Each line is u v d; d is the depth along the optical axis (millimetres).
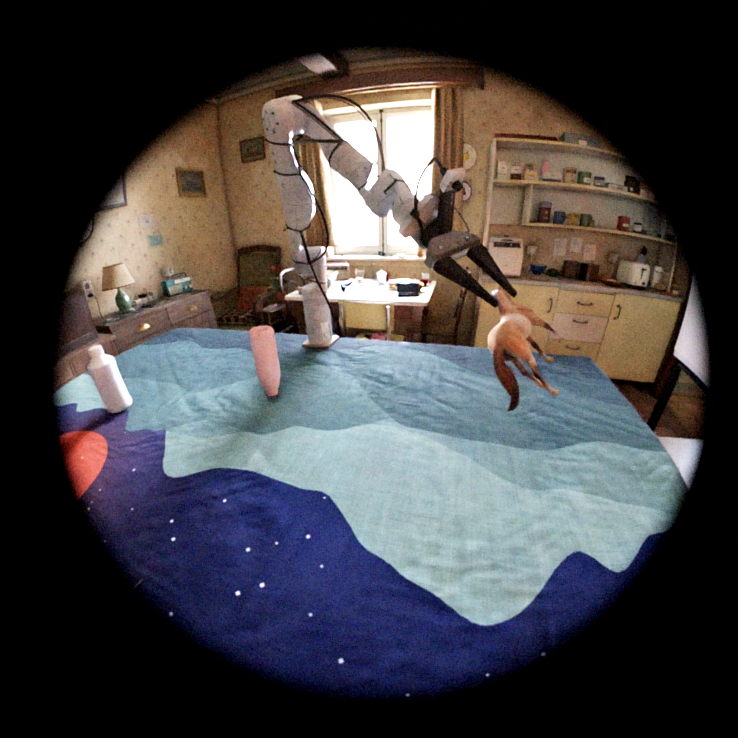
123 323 1627
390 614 313
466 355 962
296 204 743
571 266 2174
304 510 447
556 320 2149
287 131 587
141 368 920
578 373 836
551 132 1891
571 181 1896
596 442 565
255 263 2881
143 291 2064
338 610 317
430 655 271
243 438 603
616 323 2034
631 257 2145
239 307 2845
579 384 778
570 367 872
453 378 822
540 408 681
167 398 747
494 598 323
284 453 563
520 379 810
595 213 2071
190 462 536
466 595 329
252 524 422
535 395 734
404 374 849
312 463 538
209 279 2723
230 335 1184
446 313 2790
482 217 2328
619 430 594
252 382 821
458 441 586
